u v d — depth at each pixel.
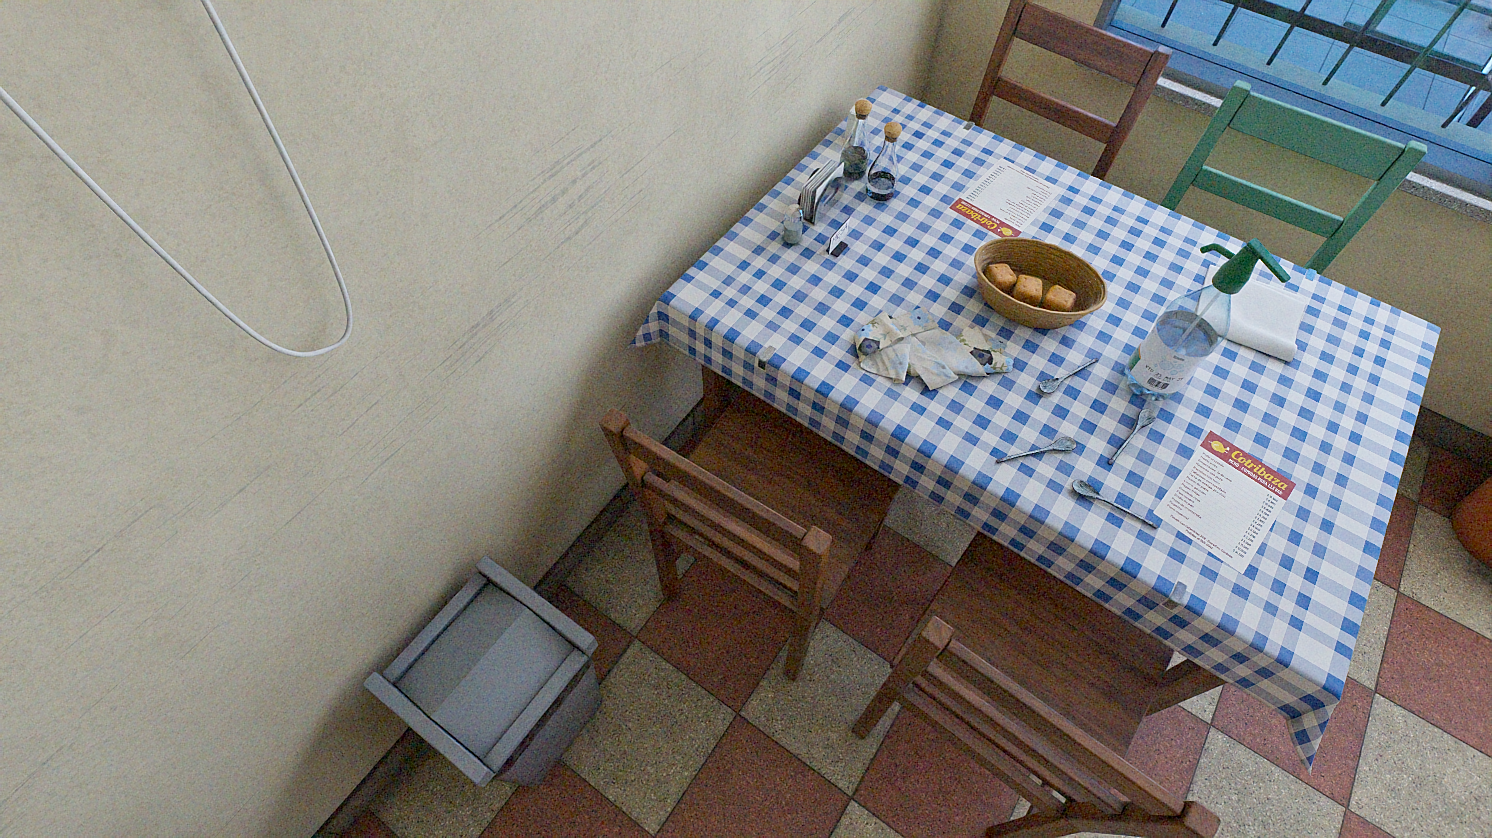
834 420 1.349
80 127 0.619
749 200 1.722
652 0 1.118
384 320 0.994
